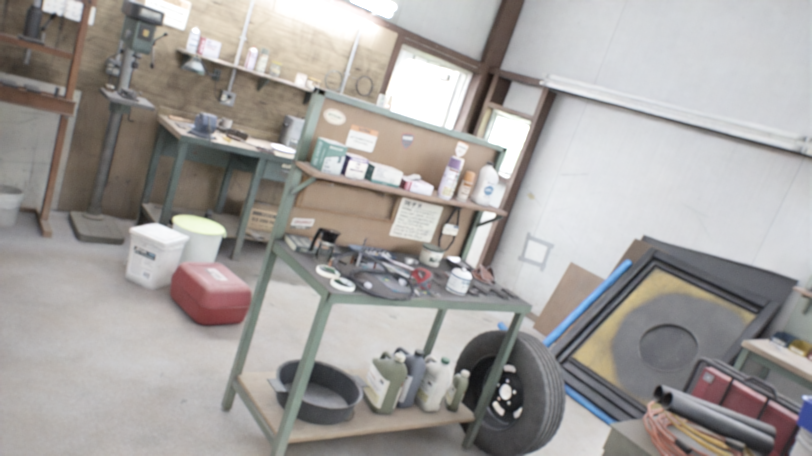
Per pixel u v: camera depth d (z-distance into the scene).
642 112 5.070
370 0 5.209
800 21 4.410
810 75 4.325
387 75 5.733
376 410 2.887
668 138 5.100
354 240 2.952
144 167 4.780
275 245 2.651
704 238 4.767
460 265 3.248
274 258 2.697
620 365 4.399
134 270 3.807
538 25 6.298
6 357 2.698
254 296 2.737
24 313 3.083
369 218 2.910
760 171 4.518
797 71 4.391
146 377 2.911
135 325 3.340
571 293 5.558
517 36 6.510
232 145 4.408
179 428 2.634
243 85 4.984
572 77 5.911
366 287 2.396
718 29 4.862
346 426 2.713
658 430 1.923
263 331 3.791
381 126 2.792
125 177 4.726
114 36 4.317
